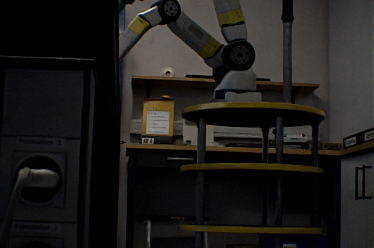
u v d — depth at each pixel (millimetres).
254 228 2554
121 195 4896
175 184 4941
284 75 2911
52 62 590
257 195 4985
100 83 695
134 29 2822
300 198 5012
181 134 4937
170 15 2887
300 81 5116
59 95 589
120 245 4854
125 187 4905
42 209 577
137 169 4577
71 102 590
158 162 4283
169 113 4774
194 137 4799
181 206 4926
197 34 2957
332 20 5069
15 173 578
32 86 588
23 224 573
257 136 4986
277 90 5059
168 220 4906
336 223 4385
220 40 5097
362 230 3021
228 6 2702
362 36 4395
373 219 2892
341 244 3306
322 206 5020
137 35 2816
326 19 5193
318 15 5191
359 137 3115
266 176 2972
